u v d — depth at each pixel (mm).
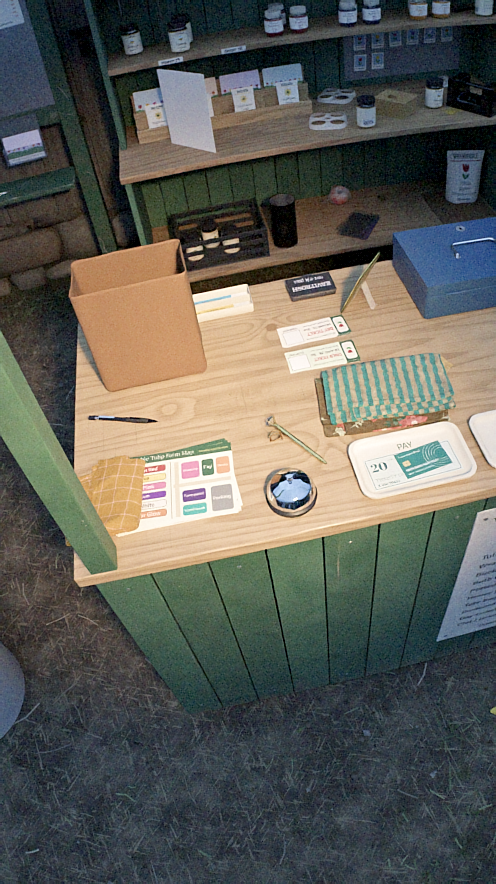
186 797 1524
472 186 2522
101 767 1592
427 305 1240
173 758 1595
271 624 1267
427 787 1476
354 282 1378
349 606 1272
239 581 1104
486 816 1408
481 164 2473
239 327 1317
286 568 1099
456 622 1459
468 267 1234
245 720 1646
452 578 1270
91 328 1103
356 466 1033
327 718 1626
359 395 1114
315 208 2662
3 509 2206
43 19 1946
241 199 2679
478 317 1262
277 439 1096
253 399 1177
